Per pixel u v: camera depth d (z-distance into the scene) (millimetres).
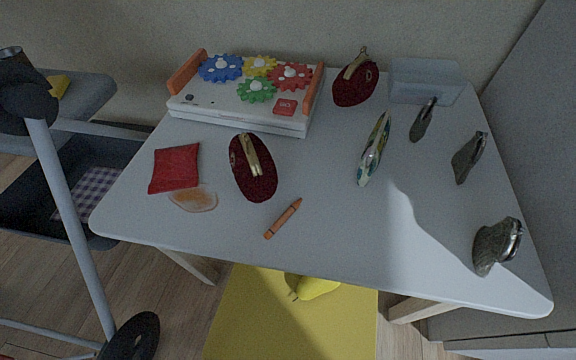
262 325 441
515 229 267
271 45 593
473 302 284
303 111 418
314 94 437
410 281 299
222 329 440
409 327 654
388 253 320
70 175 775
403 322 619
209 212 363
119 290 730
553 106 367
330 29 539
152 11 582
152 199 380
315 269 311
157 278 747
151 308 699
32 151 423
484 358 534
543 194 362
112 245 618
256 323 443
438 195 369
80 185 749
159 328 631
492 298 286
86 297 721
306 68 488
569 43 355
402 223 344
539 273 300
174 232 346
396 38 528
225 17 561
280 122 420
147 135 602
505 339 395
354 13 506
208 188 389
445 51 531
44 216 691
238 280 488
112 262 780
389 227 341
